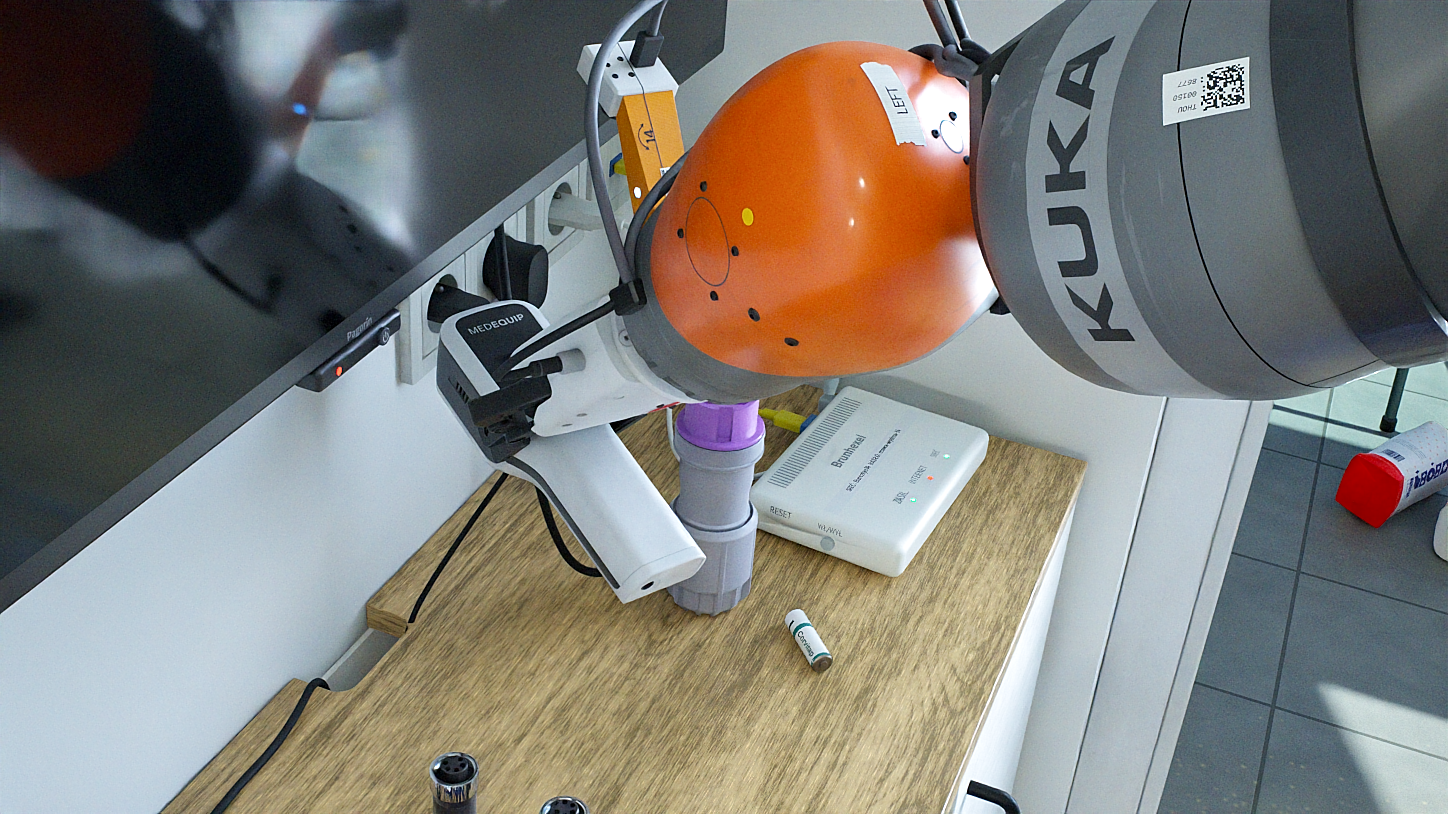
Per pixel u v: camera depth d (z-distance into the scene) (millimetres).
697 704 1036
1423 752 1972
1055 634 1422
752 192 620
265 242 680
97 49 559
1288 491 2431
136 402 628
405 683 1033
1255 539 2321
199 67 612
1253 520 2361
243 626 965
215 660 946
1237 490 1410
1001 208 511
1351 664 2102
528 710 1021
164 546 871
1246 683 2056
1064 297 502
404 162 768
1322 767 1937
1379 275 437
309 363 736
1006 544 1205
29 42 530
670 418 1235
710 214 646
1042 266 503
